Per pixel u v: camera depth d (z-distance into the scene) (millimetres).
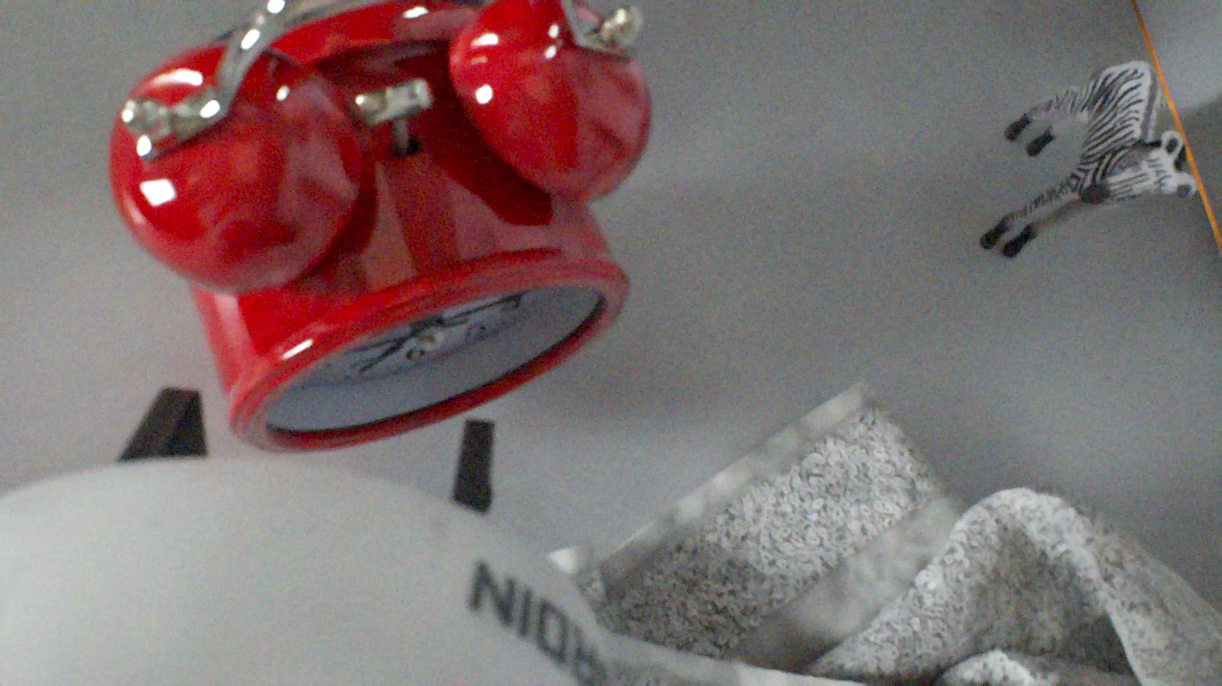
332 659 66
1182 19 316
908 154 283
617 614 213
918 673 204
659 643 214
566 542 219
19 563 70
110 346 202
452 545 81
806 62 281
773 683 197
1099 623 230
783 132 271
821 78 281
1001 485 259
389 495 84
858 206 272
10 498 81
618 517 224
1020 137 298
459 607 76
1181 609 205
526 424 224
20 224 203
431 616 73
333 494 81
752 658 217
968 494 255
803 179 268
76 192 209
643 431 232
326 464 208
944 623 205
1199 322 298
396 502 83
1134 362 285
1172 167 214
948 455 256
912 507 232
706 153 261
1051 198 254
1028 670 192
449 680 70
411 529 80
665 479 230
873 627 209
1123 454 274
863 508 229
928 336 266
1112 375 281
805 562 223
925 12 302
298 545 74
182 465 82
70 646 63
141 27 224
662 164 256
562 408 228
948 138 289
